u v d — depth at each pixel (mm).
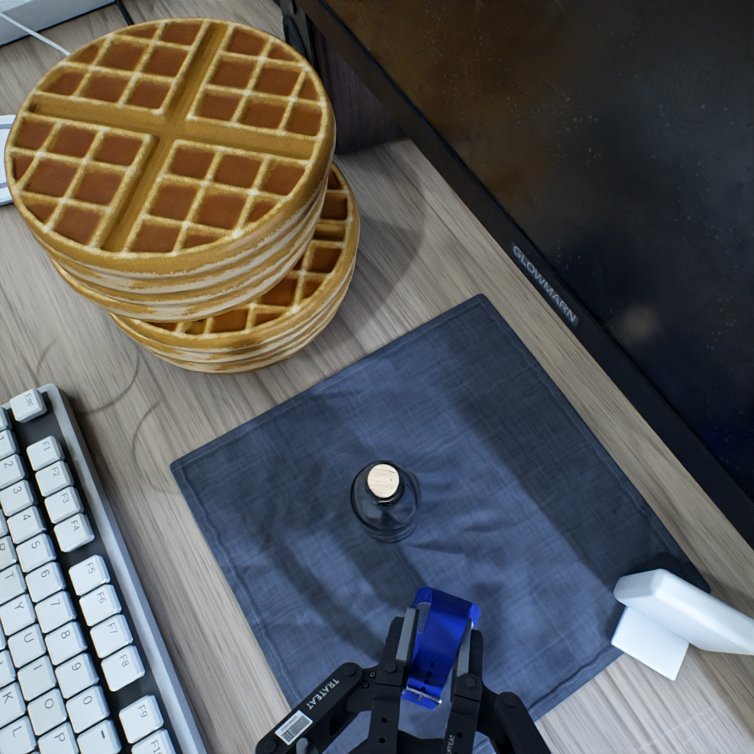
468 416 407
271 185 302
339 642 353
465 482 389
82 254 287
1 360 427
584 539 375
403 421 406
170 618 360
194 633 357
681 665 348
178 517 383
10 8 528
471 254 459
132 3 571
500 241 228
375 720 245
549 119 167
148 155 311
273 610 360
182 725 322
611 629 354
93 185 303
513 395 413
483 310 438
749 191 123
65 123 317
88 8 561
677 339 168
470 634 299
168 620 360
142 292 311
